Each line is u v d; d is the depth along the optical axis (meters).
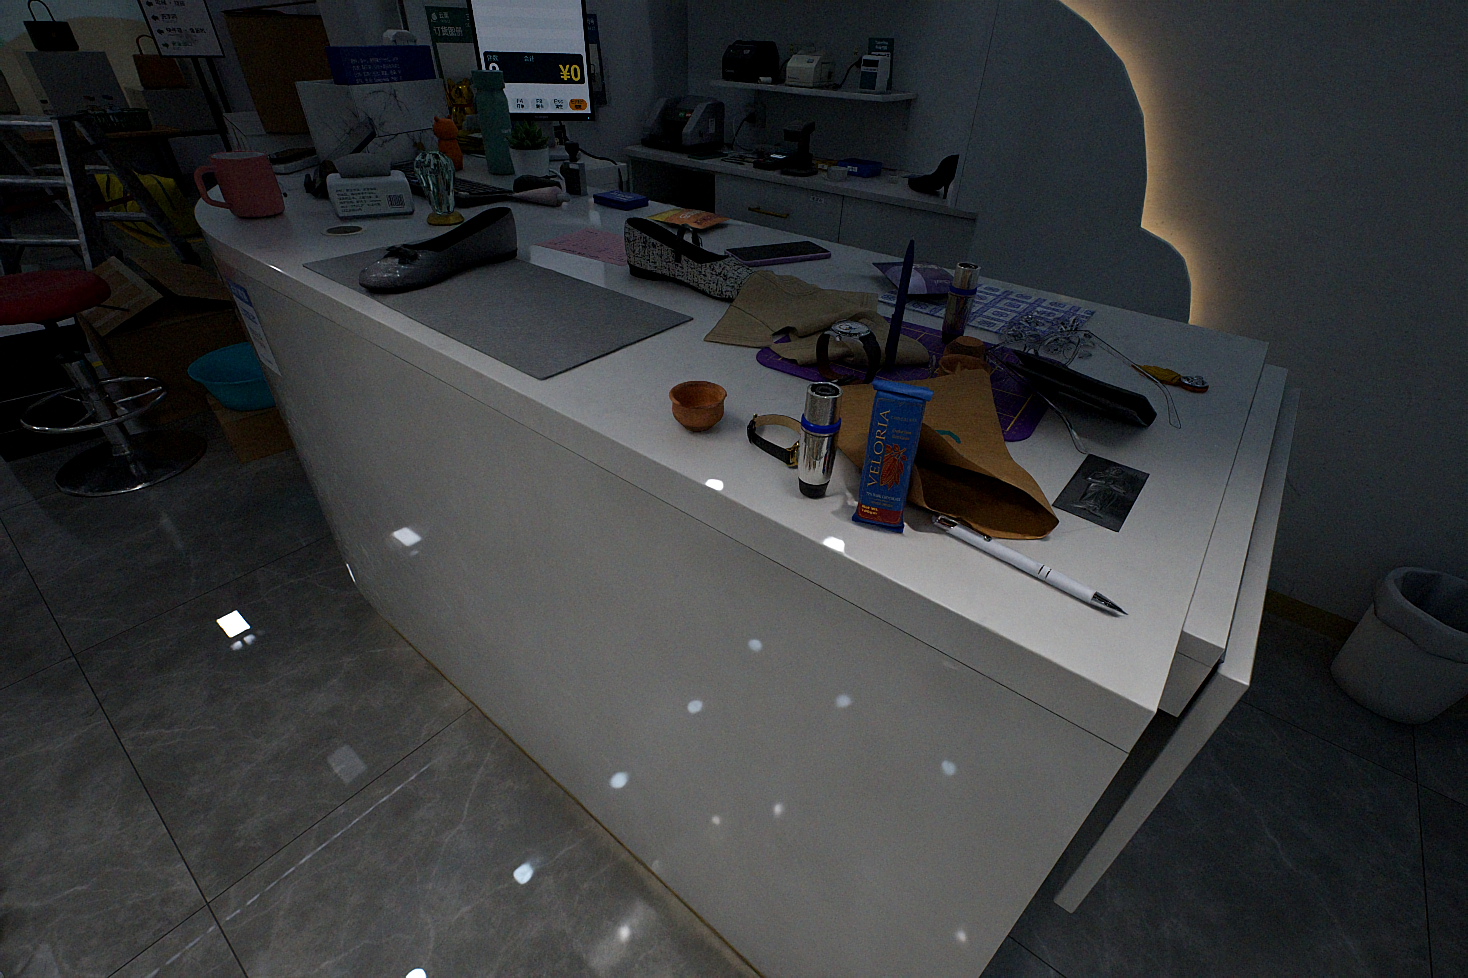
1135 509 0.512
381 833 1.164
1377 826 1.232
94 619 1.545
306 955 1.010
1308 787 1.293
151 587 1.635
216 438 2.207
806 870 0.708
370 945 1.024
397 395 0.842
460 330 0.752
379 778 1.247
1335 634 1.615
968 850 0.515
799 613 0.517
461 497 0.859
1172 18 1.313
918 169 2.388
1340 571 1.552
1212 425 0.629
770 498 0.509
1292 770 1.322
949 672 0.443
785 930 0.818
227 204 1.105
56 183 2.948
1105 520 0.498
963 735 0.461
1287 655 1.571
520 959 1.015
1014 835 0.474
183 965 0.995
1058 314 0.861
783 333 0.784
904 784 0.530
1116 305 1.550
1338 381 1.400
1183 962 1.040
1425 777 1.319
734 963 1.020
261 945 1.019
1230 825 1.225
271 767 1.258
